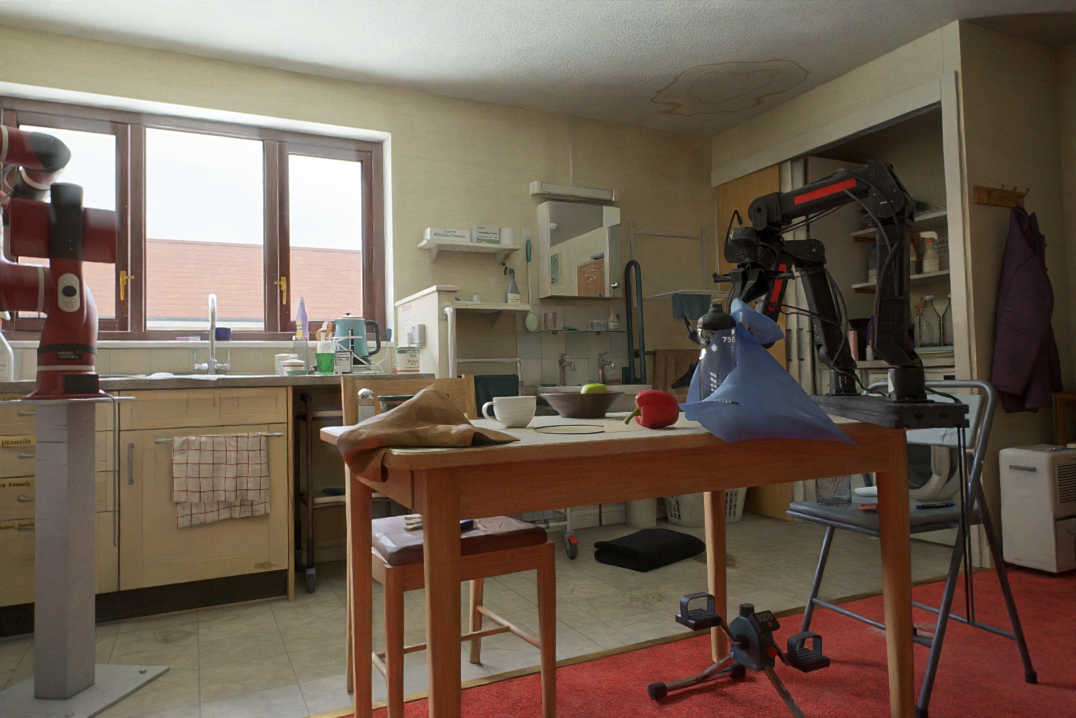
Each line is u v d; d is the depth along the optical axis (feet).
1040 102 10.973
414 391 6.911
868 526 5.900
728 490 13.135
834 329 5.899
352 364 10.145
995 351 9.920
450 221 12.364
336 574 10.355
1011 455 9.666
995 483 10.016
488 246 12.089
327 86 11.549
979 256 10.113
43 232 6.566
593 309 13.522
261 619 8.440
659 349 13.846
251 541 8.946
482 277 12.576
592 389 6.033
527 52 10.873
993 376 9.896
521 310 12.286
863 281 13.641
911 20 10.180
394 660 5.141
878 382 7.285
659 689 6.086
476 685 6.447
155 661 7.222
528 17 9.823
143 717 5.996
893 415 4.102
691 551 10.814
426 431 3.602
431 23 9.920
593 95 12.592
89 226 6.813
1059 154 11.131
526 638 6.053
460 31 10.168
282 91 11.236
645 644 7.329
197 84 10.699
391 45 10.537
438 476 3.584
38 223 6.543
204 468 8.523
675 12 9.789
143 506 8.447
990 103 10.407
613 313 13.417
